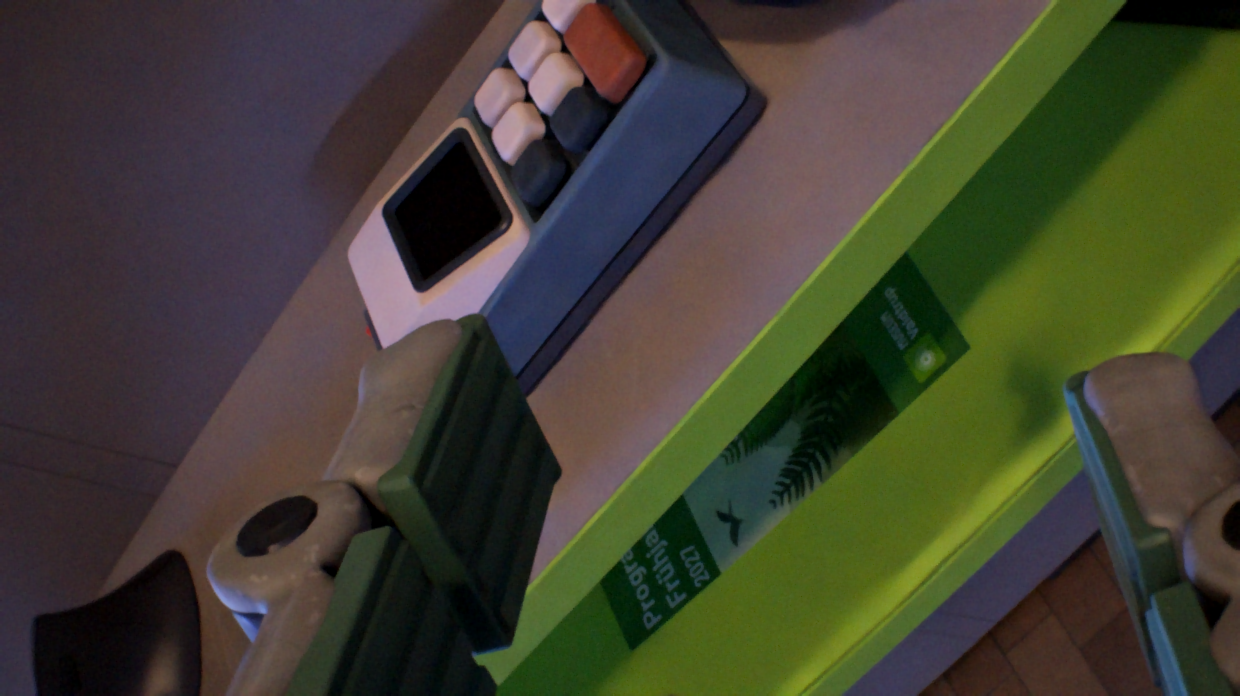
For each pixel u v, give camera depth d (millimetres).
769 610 581
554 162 410
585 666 649
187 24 473
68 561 631
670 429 403
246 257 554
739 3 427
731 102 399
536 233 413
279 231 552
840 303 391
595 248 419
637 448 410
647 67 406
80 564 635
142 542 628
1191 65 499
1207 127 488
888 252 384
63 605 650
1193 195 487
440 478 120
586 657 650
